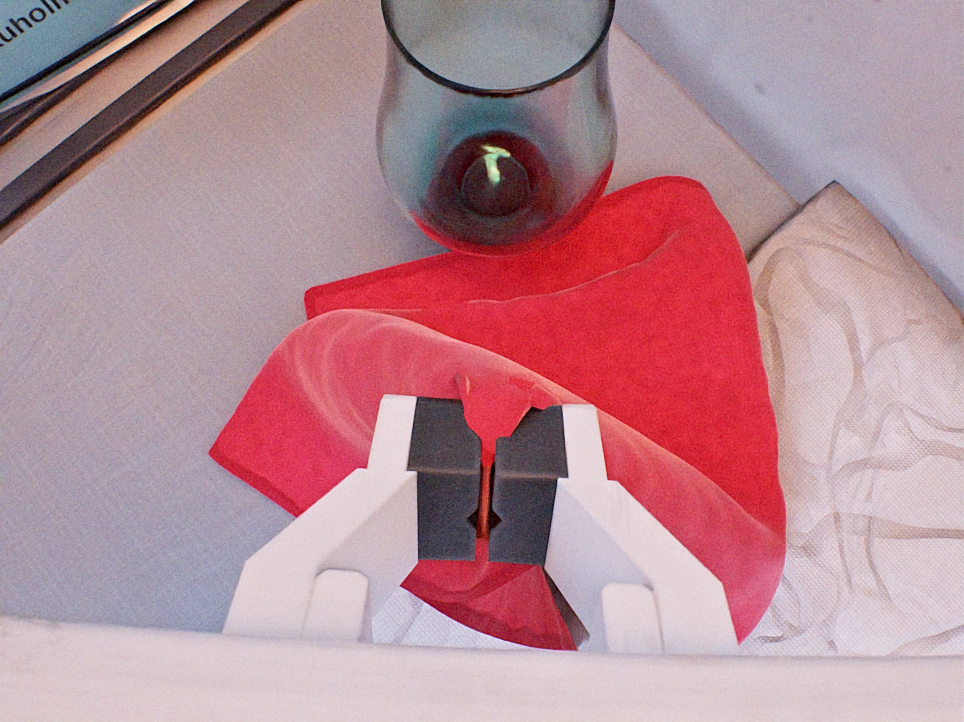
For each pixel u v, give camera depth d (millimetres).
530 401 105
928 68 216
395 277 250
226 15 297
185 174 260
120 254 254
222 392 245
